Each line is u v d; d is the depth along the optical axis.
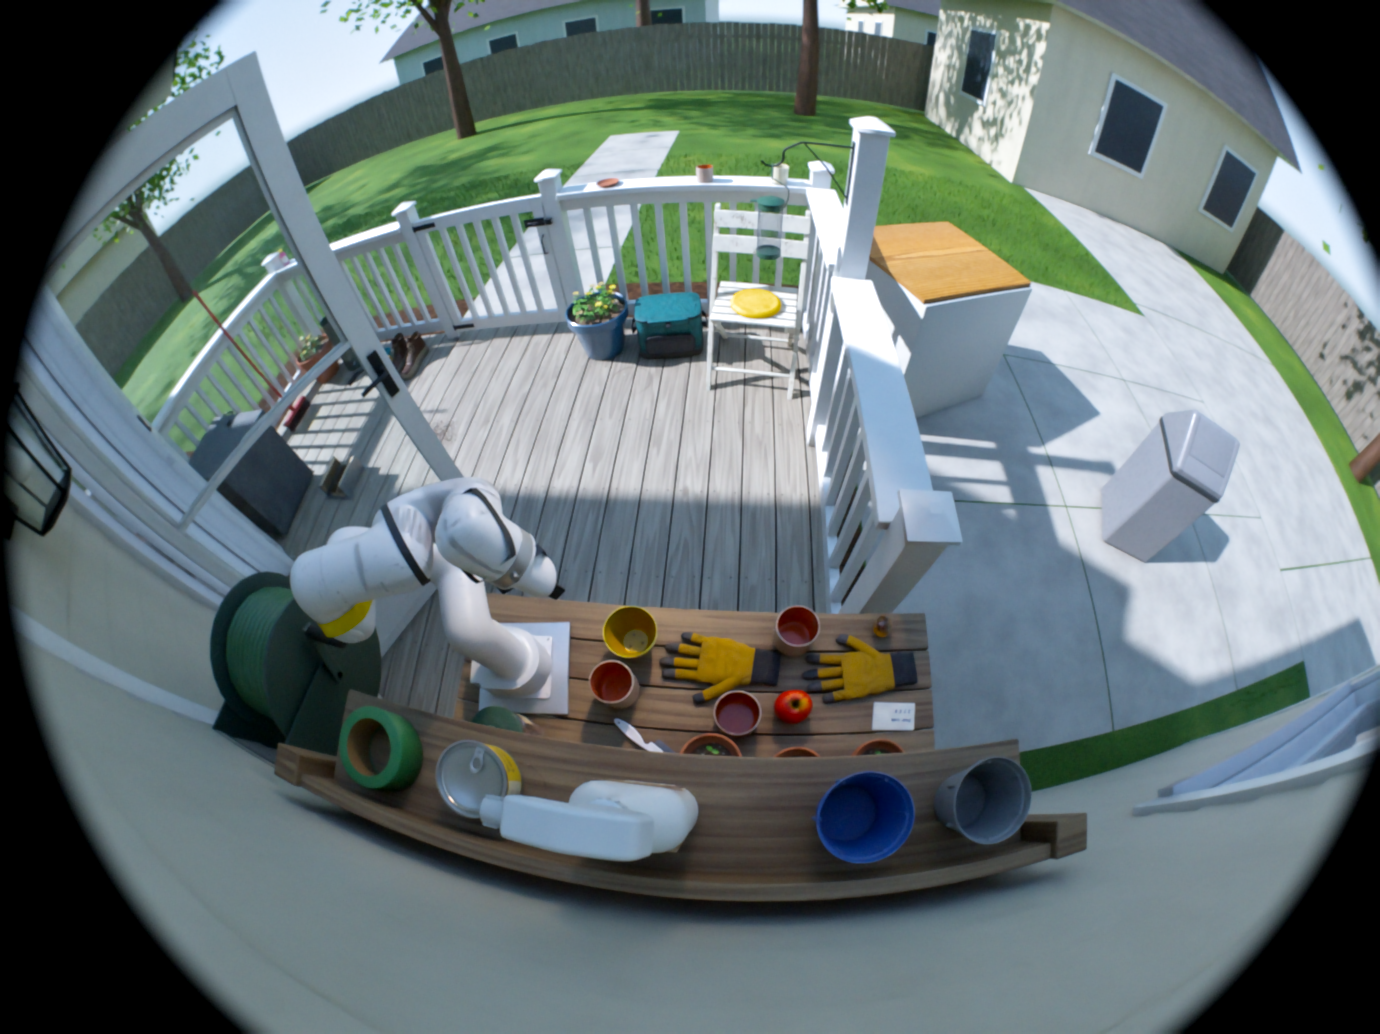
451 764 0.409
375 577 0.447
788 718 0.797
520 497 2.131
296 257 0.788
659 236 2.266
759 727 0.836
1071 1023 0.077
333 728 0.631
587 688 0.879
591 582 1.914
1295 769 0.203
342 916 0.159
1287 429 2.462
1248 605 1.616
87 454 0.406
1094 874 0.280
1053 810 0.781
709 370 2.390
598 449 2.266
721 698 0.798
